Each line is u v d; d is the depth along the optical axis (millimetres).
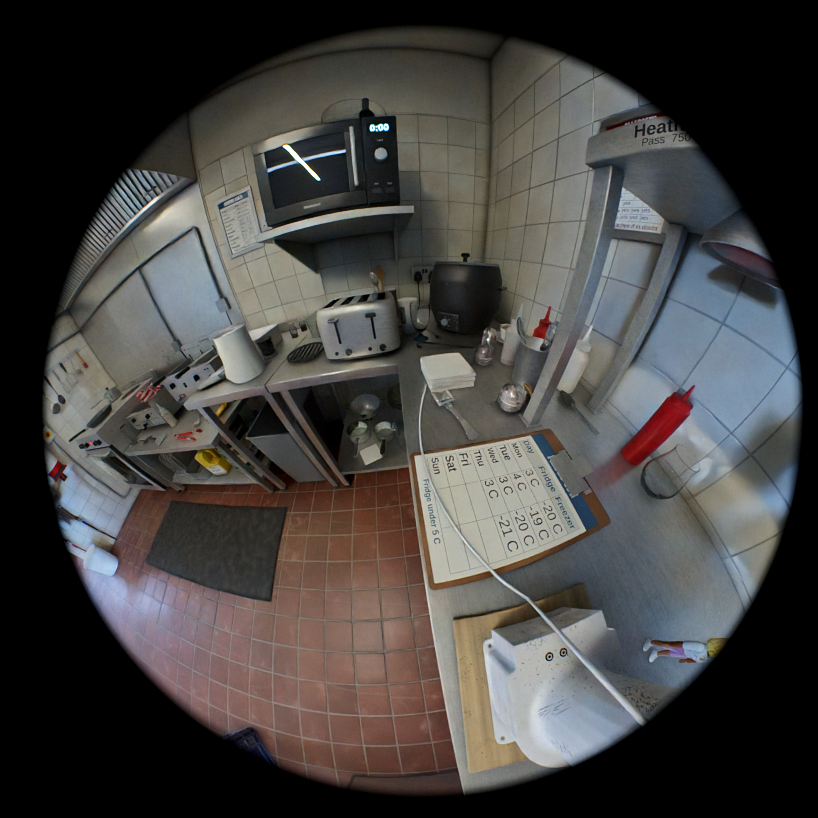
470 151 542
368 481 1250
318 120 344
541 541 225
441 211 762
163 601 412
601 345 419
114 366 668
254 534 912
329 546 926
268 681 345
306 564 835
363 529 1011
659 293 198
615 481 275
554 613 136
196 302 744
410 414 438
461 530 250
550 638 96
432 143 511
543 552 213
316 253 809
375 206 480
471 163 588
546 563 203
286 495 1146
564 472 299
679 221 105
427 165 589
